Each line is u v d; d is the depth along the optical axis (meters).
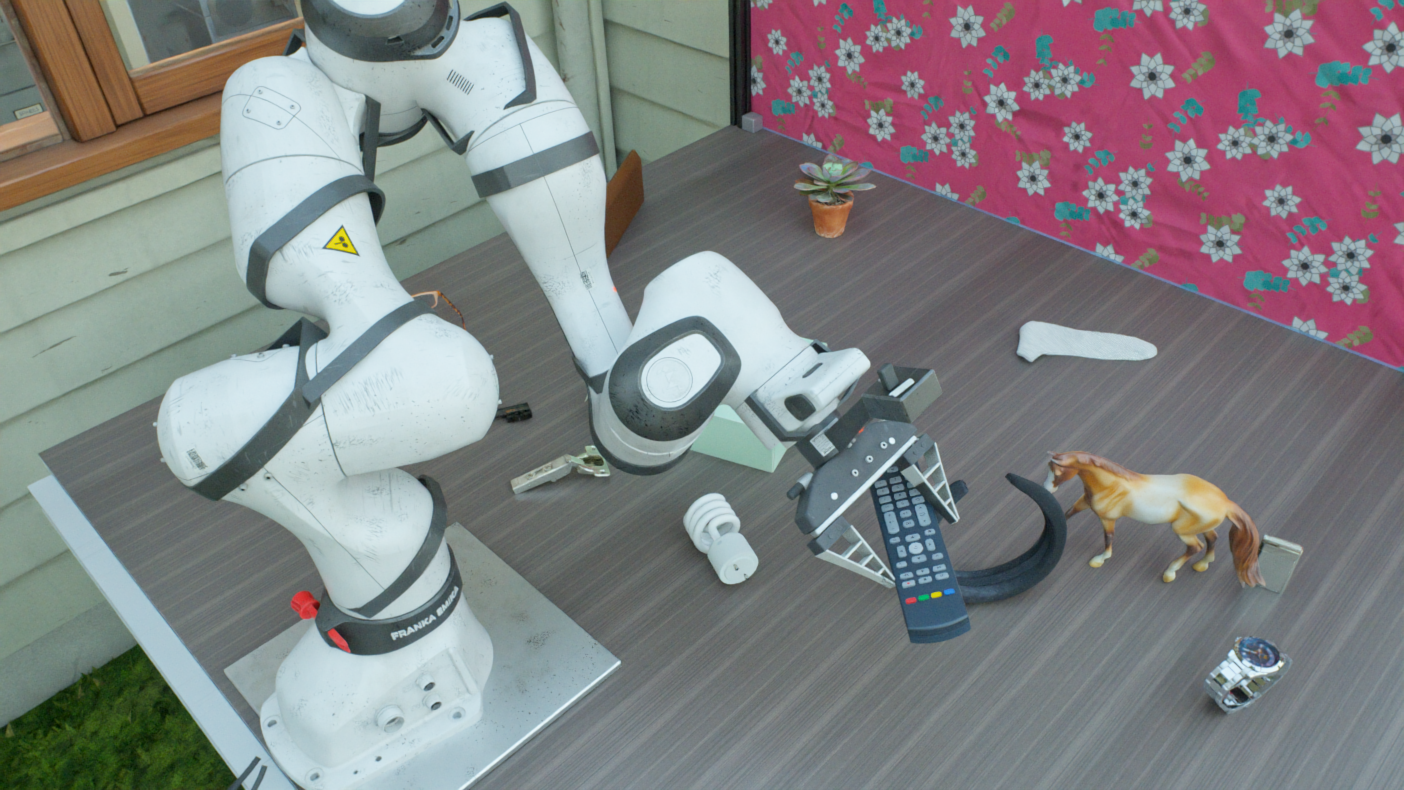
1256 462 1.238
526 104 0.874
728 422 1.233
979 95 1.609
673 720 0.997
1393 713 0.975
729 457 1.269
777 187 1.800
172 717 1.997
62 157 1.620
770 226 1.700
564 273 0.956
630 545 1.173
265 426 0.762
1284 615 1.065
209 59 1.754
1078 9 1.432
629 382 0.844
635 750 0.974
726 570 1.094
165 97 1.729
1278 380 1.353
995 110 1.601
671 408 0.841
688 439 0.870
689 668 1.042
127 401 1.896
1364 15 1.196
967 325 1.470
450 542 1.173
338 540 0.844
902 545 0.909
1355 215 1.306
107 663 2.104
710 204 1.763
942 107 1.668
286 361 0.791
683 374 0.848
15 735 1.982
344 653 0.932
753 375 0.880
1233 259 1.445
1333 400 1.318
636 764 0.963
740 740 0.978
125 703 2.028
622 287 1.578
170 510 1.243
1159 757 0.949
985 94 1.601
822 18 1.754
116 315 1.816
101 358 1.824
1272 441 1.265
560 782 0.952
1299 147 1.314
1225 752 0.950
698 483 1.245
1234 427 1.286
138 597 1.144
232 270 1.935
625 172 1.677
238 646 1.084
